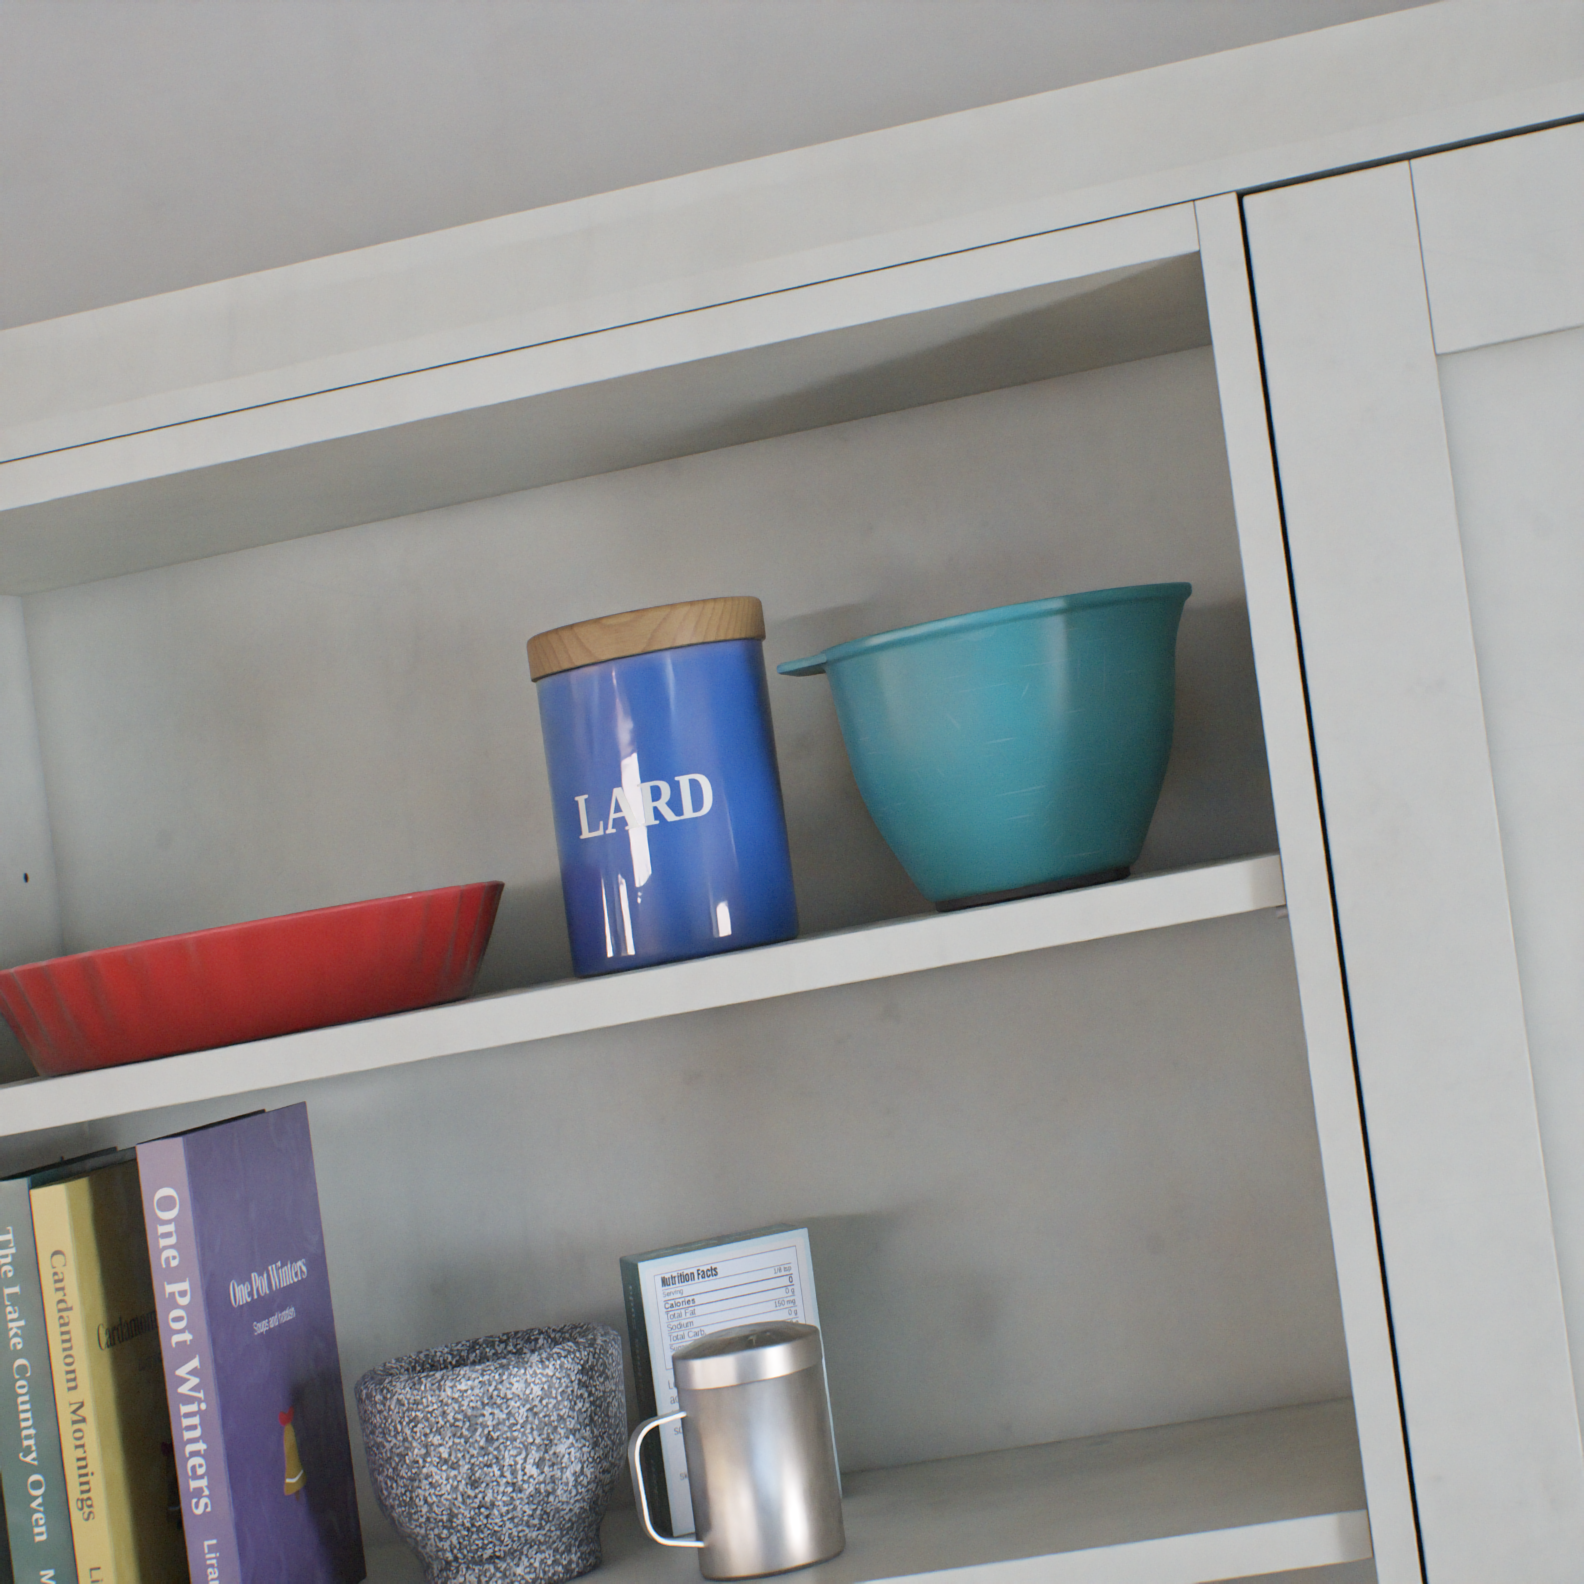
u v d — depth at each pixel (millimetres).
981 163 1479
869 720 1604
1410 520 1461
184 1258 1607
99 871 1895
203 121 1921
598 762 1637
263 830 1876
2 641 1871
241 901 1879
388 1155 1865
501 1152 1852
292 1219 1732
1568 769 1457
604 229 1506
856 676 1604
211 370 1556
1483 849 1457
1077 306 1569
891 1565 1548
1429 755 1460
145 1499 1657
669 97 1869
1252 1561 1490
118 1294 1657
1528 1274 1455
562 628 1643
